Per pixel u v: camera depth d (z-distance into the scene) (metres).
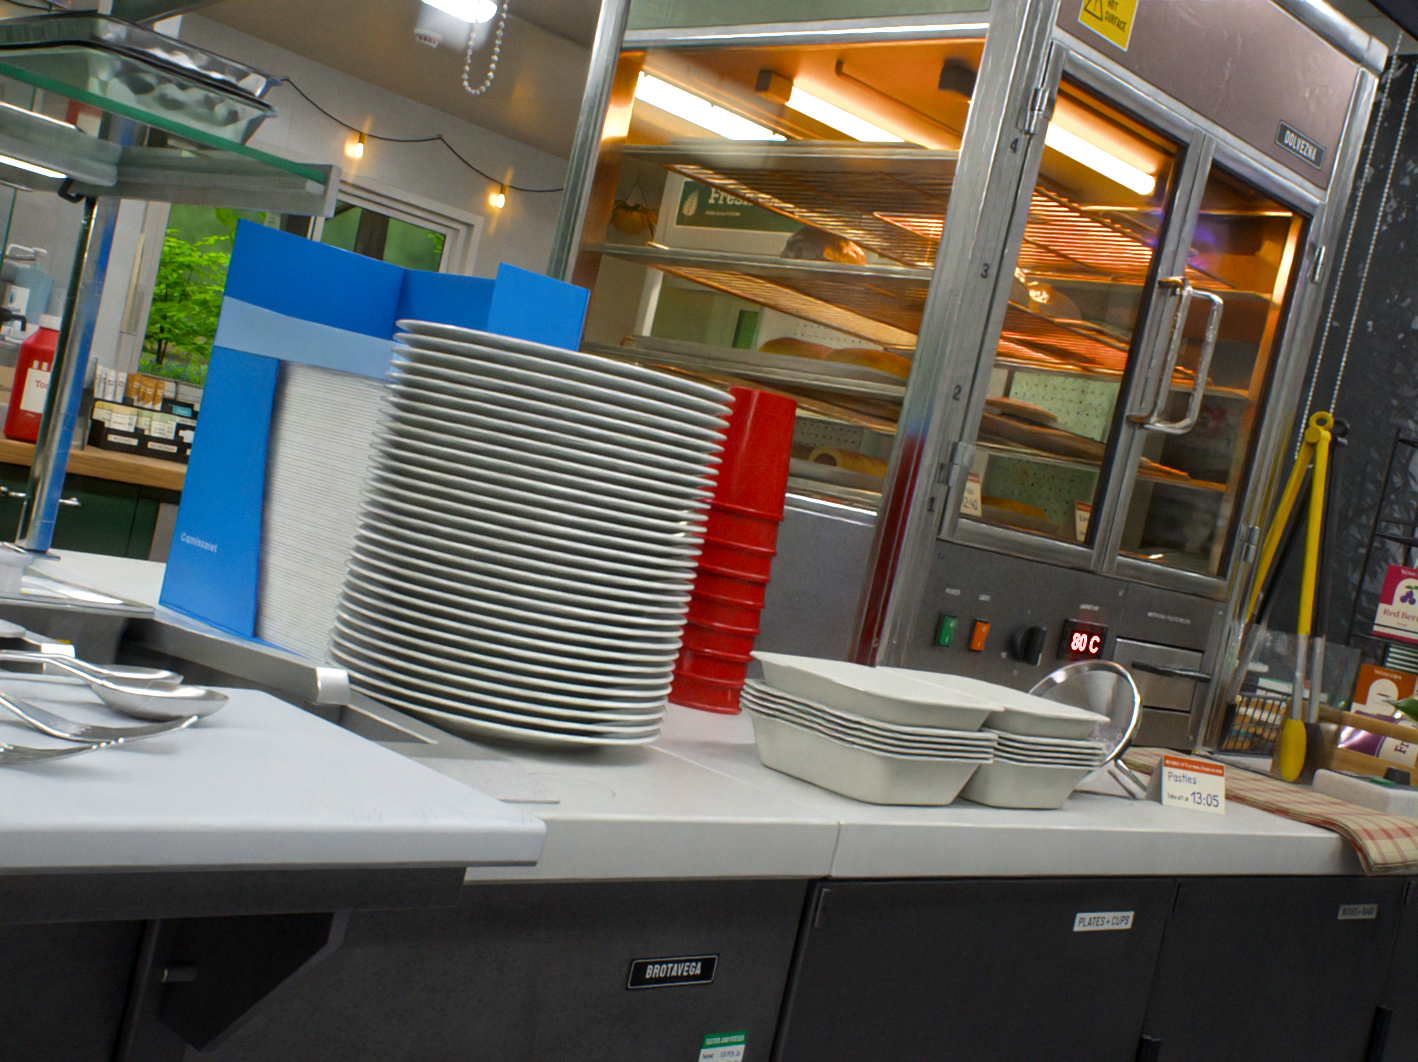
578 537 1.065
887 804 1.203
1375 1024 1.782
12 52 1.133
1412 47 3.954
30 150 1.270
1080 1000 1.371
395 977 0.894
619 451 1.062
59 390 1.396
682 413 1.087
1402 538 2.659
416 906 0.719
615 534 1.082
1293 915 1.610
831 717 1.183
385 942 0.885
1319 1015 1.687
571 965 0.980
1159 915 1.436
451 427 1.060
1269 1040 1.620
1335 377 3.975
